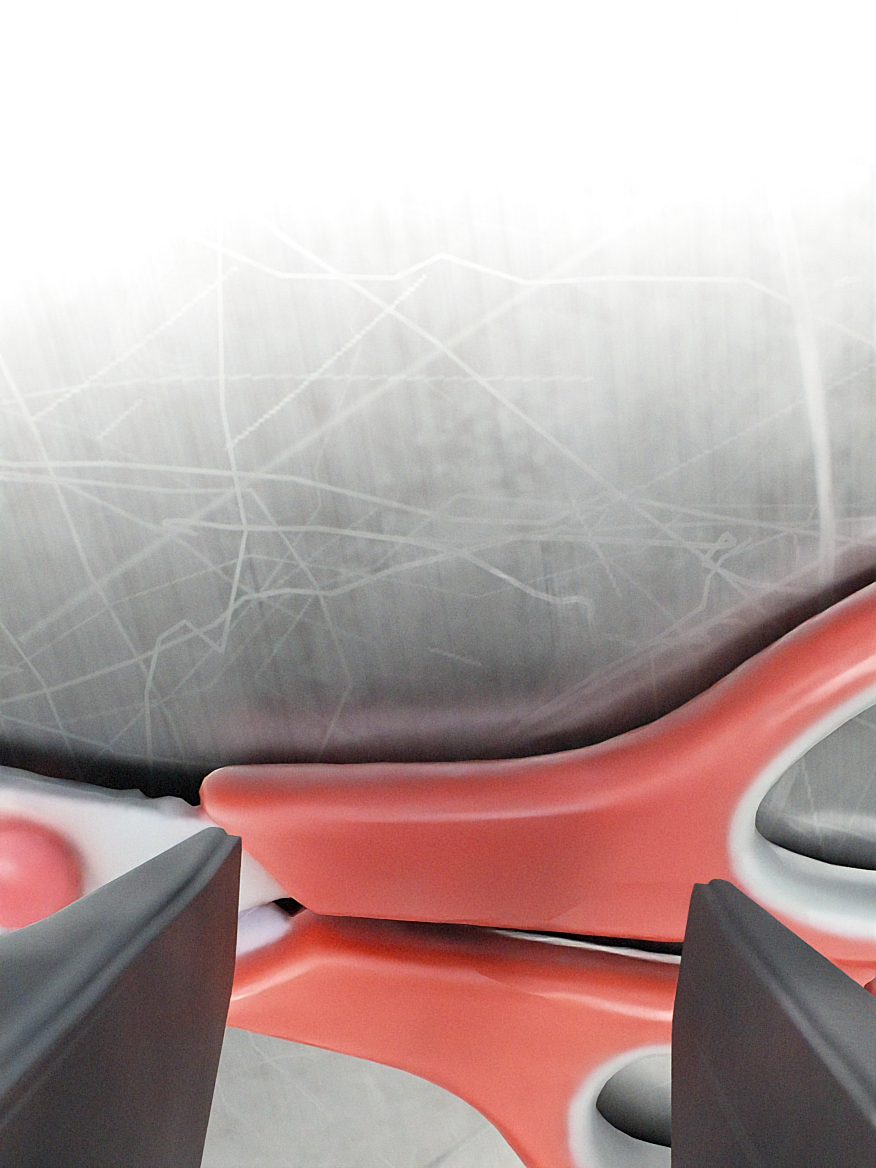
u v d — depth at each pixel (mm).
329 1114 150
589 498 118
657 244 108
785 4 101
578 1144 140
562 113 103
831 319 112
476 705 127
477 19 100
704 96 103
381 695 126
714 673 127
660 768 120
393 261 108
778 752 119
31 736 126
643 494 118
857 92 104
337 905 124
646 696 128
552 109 103
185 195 105
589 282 109
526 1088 137
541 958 133
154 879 89
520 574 121
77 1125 69
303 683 125
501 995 131
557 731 129
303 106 102
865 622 116
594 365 113
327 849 121
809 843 137
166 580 120
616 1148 146
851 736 131
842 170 106
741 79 103
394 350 111
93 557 118
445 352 111
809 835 136
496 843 122
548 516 119
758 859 126
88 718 126
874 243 109
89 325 109
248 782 123
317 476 116
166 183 104
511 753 130
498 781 122
